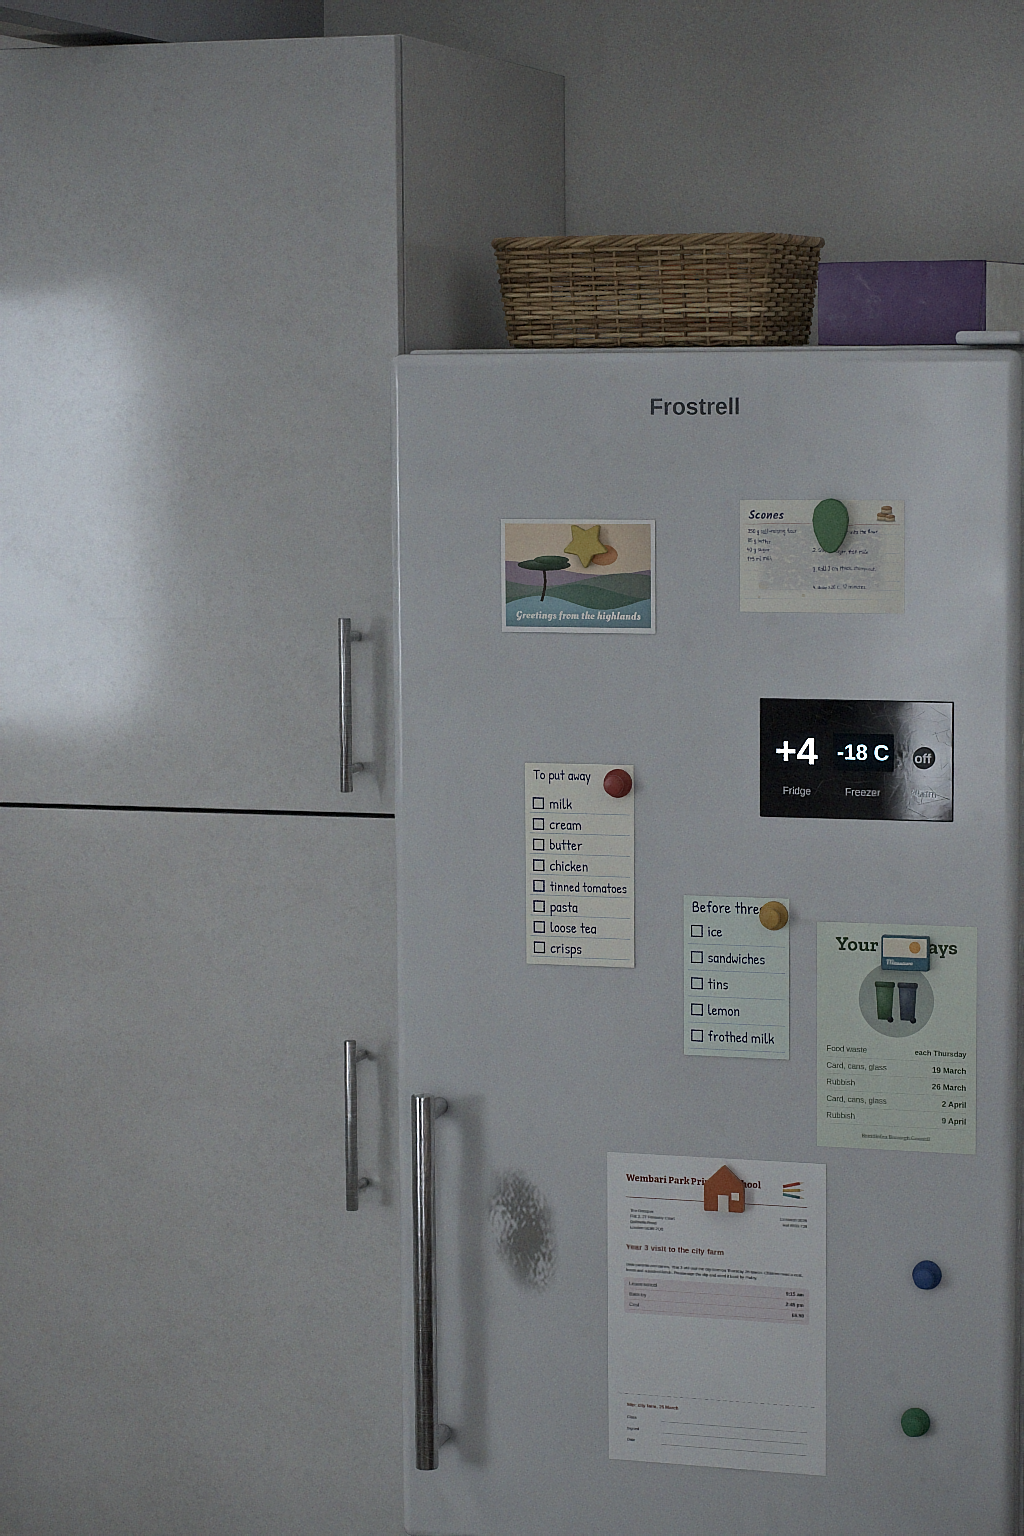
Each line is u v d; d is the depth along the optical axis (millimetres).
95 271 3609
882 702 3341
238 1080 3658
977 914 3338
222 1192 3676
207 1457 3712
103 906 3680
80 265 3613
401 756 3483
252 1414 3693
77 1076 3709
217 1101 3667
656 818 3416
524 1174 3492
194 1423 3713
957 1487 3402
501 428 3419
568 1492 3514
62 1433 3757
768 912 3373
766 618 3365
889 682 3338
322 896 3610
